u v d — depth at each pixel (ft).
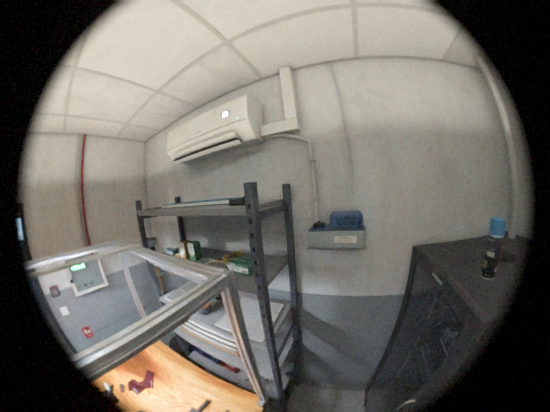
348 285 2.710
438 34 0.863
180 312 0.905
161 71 1.989
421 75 1.732
